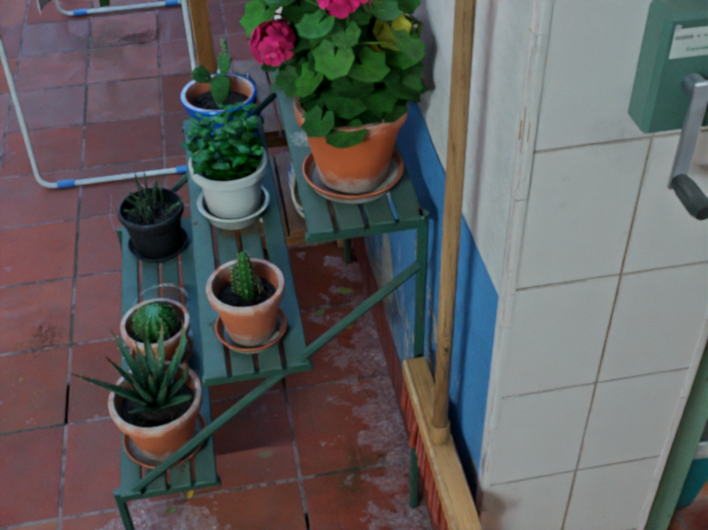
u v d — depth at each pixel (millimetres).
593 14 889
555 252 1092
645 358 1258
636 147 1009
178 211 2103
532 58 909
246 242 1775
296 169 1474
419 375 1525
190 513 1909
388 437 2042
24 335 2301
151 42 3406
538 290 1130
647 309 1191
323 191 1393
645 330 1218
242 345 1566
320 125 1276
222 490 1950
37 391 2162
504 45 988
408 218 1376
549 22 883
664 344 1245
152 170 2808
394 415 2088
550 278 1120
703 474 1795
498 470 1371
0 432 2077
